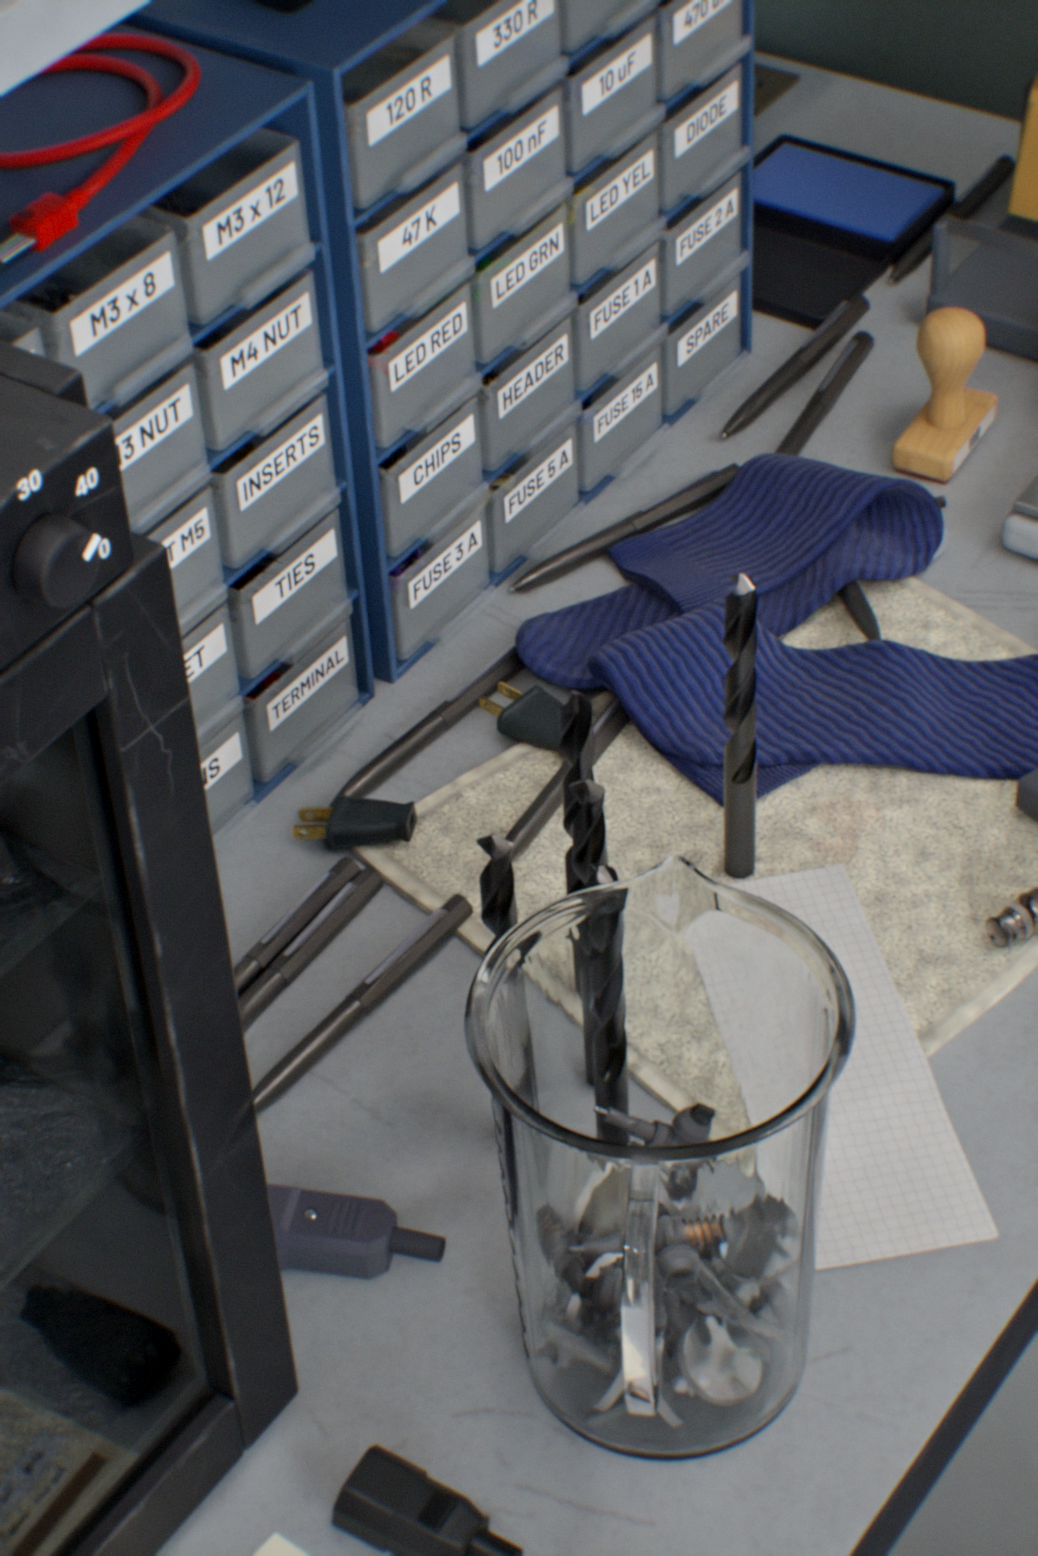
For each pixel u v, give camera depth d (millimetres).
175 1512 946
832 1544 954
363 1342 1024
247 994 1141
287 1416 1002
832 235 1546
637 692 1245
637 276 1353
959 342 1357
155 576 755
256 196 1088
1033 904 1143
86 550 707
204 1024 854
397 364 1206
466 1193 1074
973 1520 1556
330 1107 1109
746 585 1090
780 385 1444
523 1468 982
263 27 1128
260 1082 1108
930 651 1290
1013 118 1693
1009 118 1695
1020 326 1453
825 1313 1024
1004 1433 1494
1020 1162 1072
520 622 1326
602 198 1300
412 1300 1037
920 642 1295
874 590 1325
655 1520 964
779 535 1341
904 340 1485
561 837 1210
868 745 1231
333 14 1133
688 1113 994
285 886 1202
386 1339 1025
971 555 1348
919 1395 996
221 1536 967
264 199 1093
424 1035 1135
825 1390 1000
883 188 1572
